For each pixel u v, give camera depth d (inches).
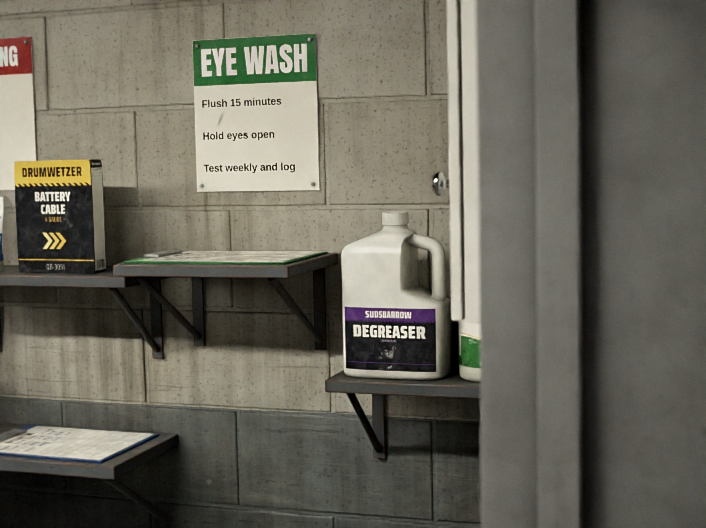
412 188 85.80
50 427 95.67
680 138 38.42
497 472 41.45
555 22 38.80
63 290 95.87
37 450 88.04
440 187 61.81
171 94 91.13
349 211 87.49
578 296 39.44
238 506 92.90
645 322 39.34
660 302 39.13
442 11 83.86
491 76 40.19
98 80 93.03
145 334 91.06
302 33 87.32
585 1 38.96
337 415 89.51
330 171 87.66
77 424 96.66
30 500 98.88
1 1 95.19
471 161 59.85
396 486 88.37
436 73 84.42
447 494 87.18
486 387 41.29
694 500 39.38
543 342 39.94
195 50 89.97
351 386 80.31
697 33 37.94
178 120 91.18
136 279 86.72
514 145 40.17
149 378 94.14
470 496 86.64
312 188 88.04
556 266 39.56
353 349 81.24
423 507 87.86
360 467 89.14
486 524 41.76
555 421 40.07
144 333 90.93
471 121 59.66
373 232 87.06
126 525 96.14
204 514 93.74
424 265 86.07
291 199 88.84
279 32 87.89
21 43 94.75
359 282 80.58
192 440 93.43
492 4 39.95
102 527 96.89
